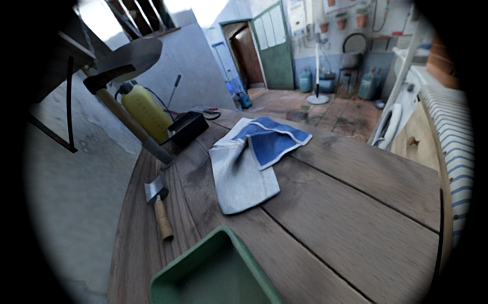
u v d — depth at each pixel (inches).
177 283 4.70
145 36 42.30
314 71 78.66
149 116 19.99
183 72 34.15
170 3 20.01
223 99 49.77
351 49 47.83
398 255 2.58
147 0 22.49
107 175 7.87
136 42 7.69
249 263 3.63
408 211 3.30
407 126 10.78
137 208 7.79
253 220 6.58
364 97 54.47
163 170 15.21
